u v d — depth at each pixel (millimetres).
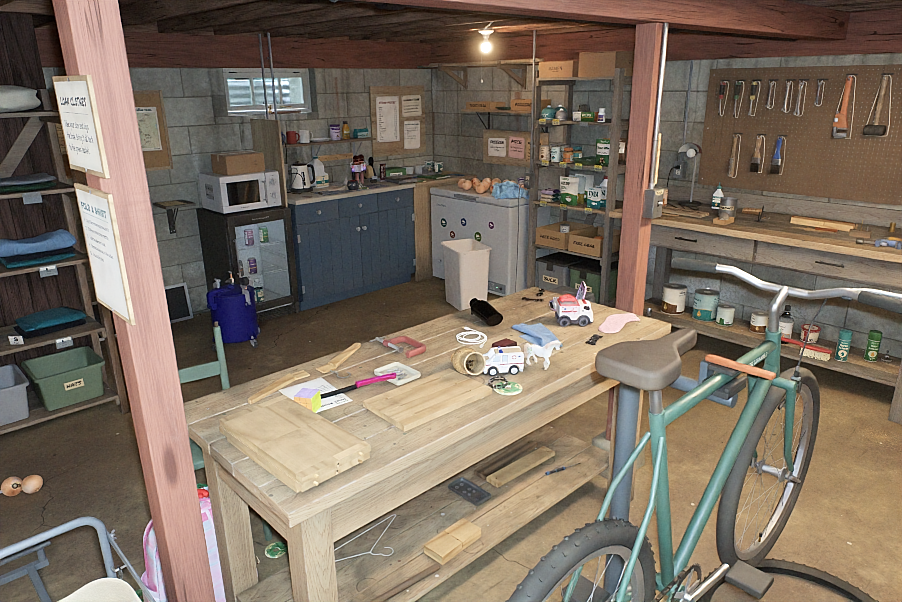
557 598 2288
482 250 4995
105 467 3109
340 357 2244
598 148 4578
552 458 2809
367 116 5847
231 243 4590
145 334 1375
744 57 4146
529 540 2578
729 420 3462
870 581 2346
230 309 4362
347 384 2069
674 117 4577
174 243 4908
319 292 5217
